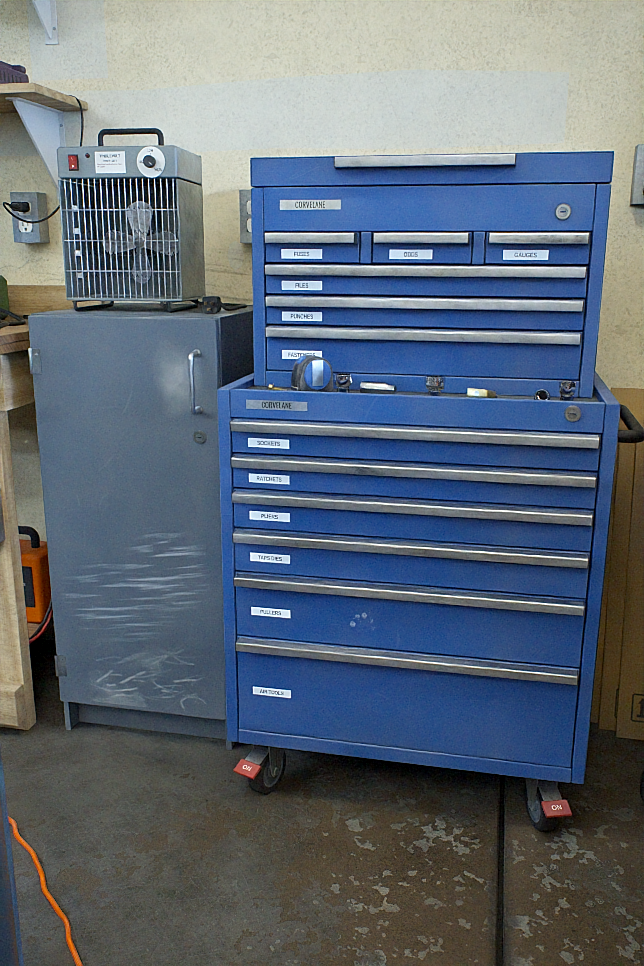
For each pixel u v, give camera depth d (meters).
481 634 1.521
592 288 1.447
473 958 1.332
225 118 1.953
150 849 1.572
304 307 1.557
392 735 1.610
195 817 1.662
